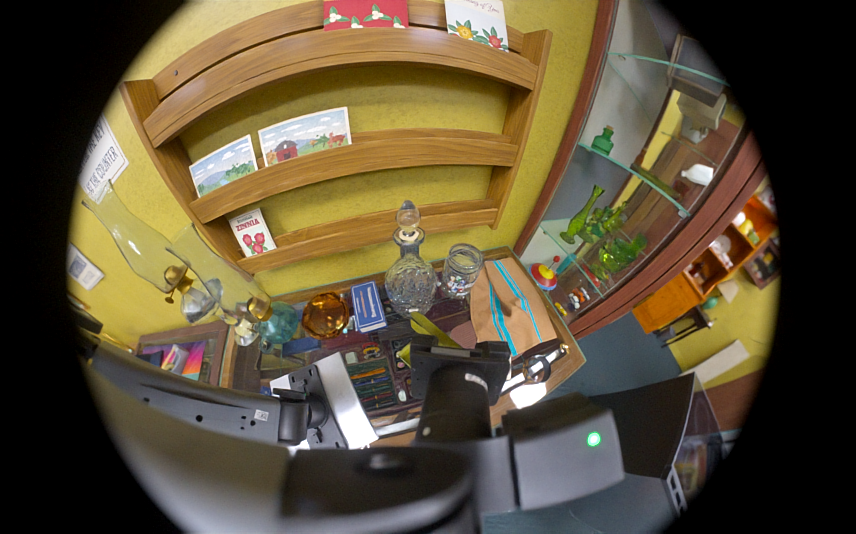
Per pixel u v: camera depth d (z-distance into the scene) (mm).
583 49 118
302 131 169
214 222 187
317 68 103
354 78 156
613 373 942
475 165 330
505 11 89
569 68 161
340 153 194
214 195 145
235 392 97
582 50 120
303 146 181
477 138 250
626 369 931
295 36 69
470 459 57
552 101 227
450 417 96
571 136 272
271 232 291
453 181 349
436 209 351
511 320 377
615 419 450
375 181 300
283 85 124
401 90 188
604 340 1169
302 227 315
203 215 152
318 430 213
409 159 233
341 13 67
